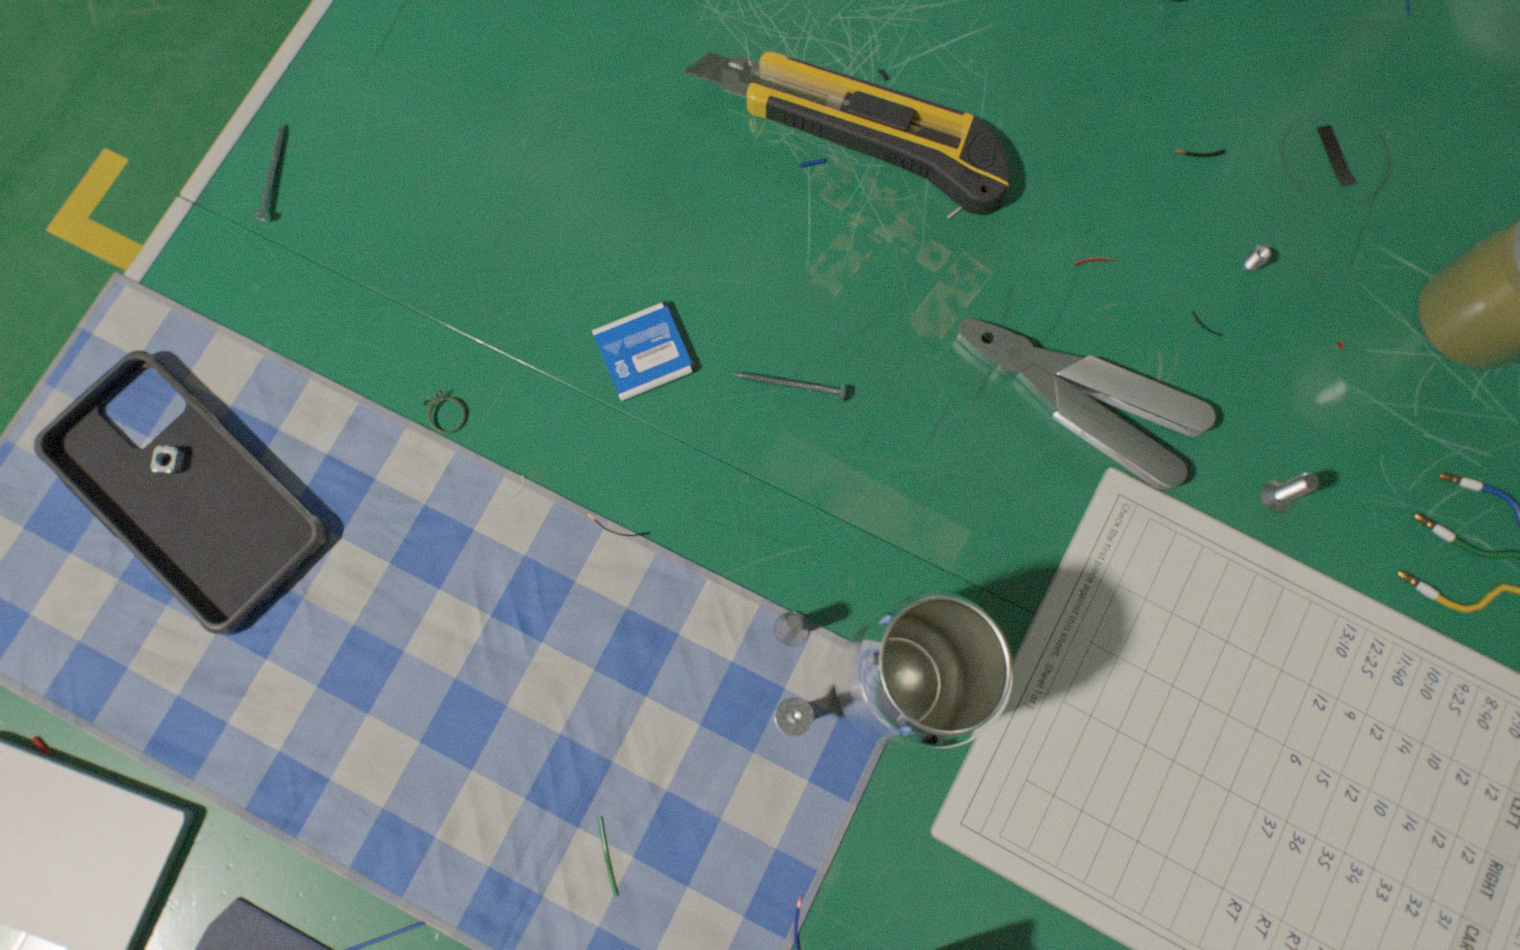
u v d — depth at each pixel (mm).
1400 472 578
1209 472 578
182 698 550
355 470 578
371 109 631
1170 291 603
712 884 528
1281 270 606
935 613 522
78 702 550
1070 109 630
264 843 535
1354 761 541
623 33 643
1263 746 543
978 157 602
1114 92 633
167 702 550
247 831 536
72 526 571
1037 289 603
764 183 619
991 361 585
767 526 572
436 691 551
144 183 1502
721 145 625
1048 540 570
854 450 582
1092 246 610
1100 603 560
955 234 612
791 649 555
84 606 561
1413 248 609
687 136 627
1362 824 534
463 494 575
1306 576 563
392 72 637
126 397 588
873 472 579
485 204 617
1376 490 576
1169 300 602
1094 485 577
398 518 572
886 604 562
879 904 527
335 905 528
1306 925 523
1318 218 613
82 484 573
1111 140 625
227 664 554
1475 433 583
